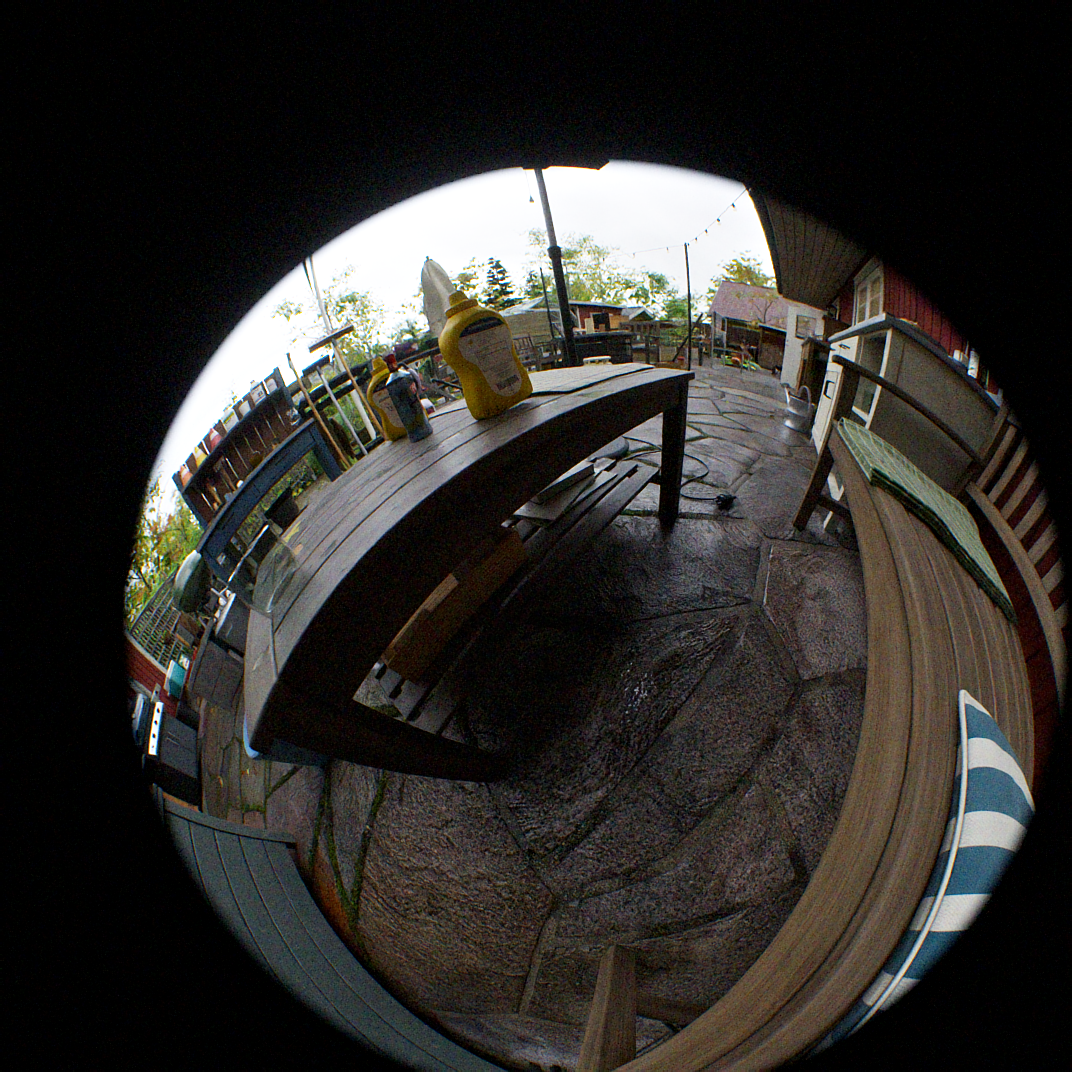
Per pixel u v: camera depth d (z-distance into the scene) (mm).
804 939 61
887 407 264
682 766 461
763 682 519
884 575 182
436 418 379
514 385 243
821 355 914
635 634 611
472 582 440
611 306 5864
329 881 292
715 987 180
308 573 147
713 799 421
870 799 102
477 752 431
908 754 81
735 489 886
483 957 258
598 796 450
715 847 372
